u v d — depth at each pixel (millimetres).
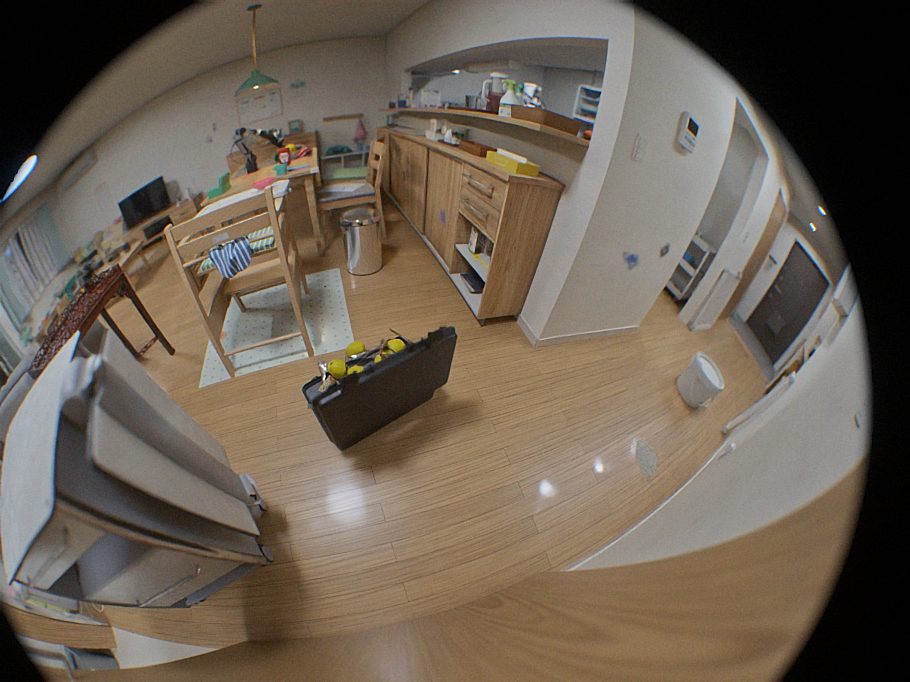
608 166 596
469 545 944
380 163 1478
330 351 1390
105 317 1004
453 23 585
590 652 210
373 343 1425
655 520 797
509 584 864
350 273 1759
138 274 2109
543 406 1259
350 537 947
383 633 675
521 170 813
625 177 629
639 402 1296
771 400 805
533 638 337
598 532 949
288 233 1133
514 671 249
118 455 264
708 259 1530
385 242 2010
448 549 936
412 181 1776
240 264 885
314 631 753
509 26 379
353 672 378
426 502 1026
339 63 1638
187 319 1563
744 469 470
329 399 735
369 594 843
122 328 1578
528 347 1452
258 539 913
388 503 1020
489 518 996
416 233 2112
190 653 597
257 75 775
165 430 438
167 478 385
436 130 1377
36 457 146
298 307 1153
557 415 1236
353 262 1665
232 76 1231
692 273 1621
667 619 171
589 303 1251
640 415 1251
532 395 1290
